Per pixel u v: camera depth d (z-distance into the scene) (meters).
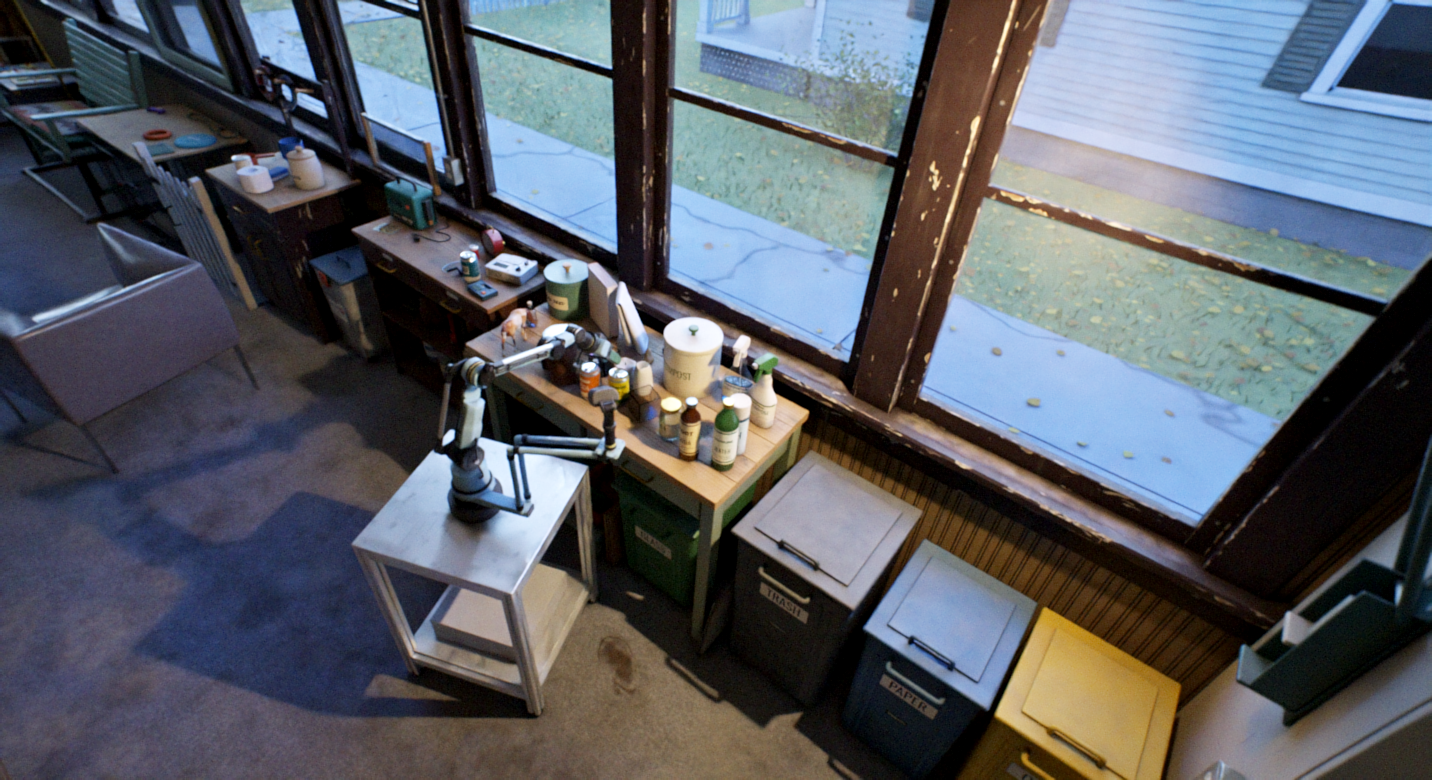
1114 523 1.877
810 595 1.942
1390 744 1.110
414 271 2.886
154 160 3.899
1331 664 1.265
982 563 2.234
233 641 2.424
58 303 3.893
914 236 1.823
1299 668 1.305
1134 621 1.979
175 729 2.195
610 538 2.649
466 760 2.166
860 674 2.073
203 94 4.375
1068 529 1.938
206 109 4.520
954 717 1.882
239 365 3.573
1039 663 1.866
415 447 3.197
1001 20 1.455
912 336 1.983
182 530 2.769
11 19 6.121
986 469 2.009
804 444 2.491
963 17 1.497
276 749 2.162
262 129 4.125
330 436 3.218
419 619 2.529
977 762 1.928
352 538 2.785
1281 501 1.577
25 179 5.011
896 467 2.265
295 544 2.747
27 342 2.542
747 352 2.380
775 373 2.319
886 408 2.170
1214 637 1.849
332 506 2.904
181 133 4.202
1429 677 1.084
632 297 2.608
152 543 2.715
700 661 2.470
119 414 3.250
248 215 3.430
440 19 2.599
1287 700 1.351
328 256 3.447
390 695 2.309
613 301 2.434
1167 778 1.792
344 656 2.403
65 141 4.378
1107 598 1.999
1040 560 2.083
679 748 2.233
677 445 2.123
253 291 4.103
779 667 2.304
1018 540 2.112
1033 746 1.733
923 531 2.330
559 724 2.269
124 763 2.117
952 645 1.884
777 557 1.965
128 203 4.625
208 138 4.116
